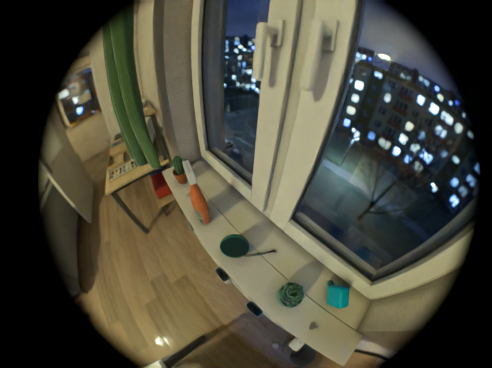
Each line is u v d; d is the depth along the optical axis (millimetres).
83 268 680
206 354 559
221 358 554
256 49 205
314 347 245
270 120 346
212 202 659
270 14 180
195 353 545
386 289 257
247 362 549
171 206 1598
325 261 428
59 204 642
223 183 756
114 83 331
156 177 1469
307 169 333
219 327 770
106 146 2431
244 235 556
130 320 572
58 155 655
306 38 191
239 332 758
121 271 886
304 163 332
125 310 621
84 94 1239
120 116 438
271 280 433
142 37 649
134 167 969
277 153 413
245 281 424
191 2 272
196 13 291
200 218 534
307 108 261
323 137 269
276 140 366
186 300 894
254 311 587
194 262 1172
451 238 107
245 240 457
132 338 448
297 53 224
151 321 650
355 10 91
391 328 153
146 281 914
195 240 1340
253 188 556
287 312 349
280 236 566
